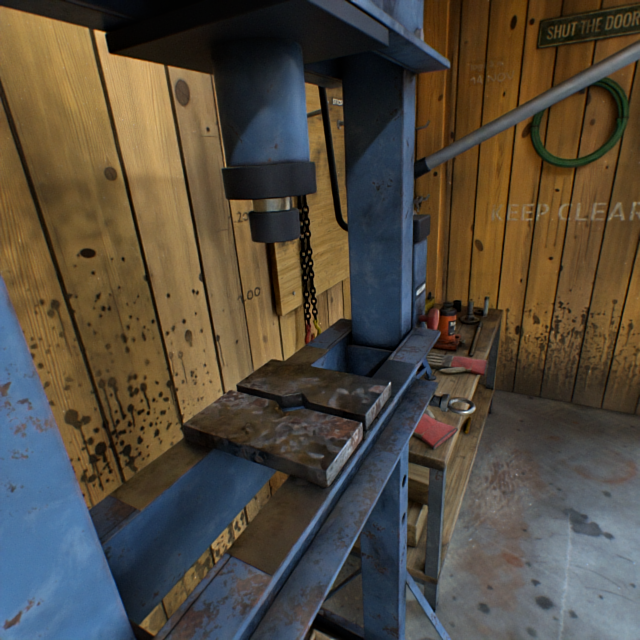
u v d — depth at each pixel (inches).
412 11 21.98
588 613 51.69
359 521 20.00
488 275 92.97
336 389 21.61
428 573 50.98
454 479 66.07
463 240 92.91
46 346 25.71
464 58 80.50
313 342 29.73
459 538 63.05
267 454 17.26
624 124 70.53
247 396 21.55
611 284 82.35
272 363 25.00
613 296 82.93
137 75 28.78
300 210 47.68
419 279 31.31
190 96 32.93
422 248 30.94
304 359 27.18
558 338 90.73
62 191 25.43
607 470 74.17
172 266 33.61
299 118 15.15
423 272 32.07
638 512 65.30
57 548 8.80
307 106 46.21
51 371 26.17
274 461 17.21
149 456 34.06
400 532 36.49
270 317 46.80
